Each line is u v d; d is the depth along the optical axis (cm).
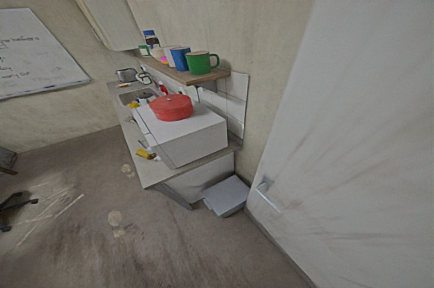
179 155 68.4
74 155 213.1
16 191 170.5
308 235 52.1
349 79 17.9
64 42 166.9
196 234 121.1
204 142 70.6
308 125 26.3
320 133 25.2
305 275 86.1
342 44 16.6
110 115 250.8
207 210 135.8
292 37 32.9
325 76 19.8
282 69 39.2
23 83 173.6
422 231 20.9
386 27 13.5
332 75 19.0
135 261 110.4
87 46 178.1
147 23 100.7
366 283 39.7
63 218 140.8
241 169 115.0
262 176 55.5
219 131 70.0
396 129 17.0
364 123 19.2
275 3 31.8
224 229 122.4
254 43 41.6
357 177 24.3
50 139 232.6
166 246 116.3
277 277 97.6
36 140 224.1
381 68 15.2
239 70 53.0
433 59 12.5
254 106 57.7
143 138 99.8
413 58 13.3
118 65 206.3
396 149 18.0
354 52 16.2
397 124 16.7
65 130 233.7
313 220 43.5
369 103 17.6
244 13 38.9
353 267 40.4
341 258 42.9
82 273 107.3
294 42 33.1
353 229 32.0
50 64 173.1
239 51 47.9
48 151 225.5
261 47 40.6
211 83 68.4
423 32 12.2
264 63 42.7
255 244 112.6
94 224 134.1
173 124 66.7
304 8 28.3
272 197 59.3
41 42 158.2
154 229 126.7
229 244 114.0
